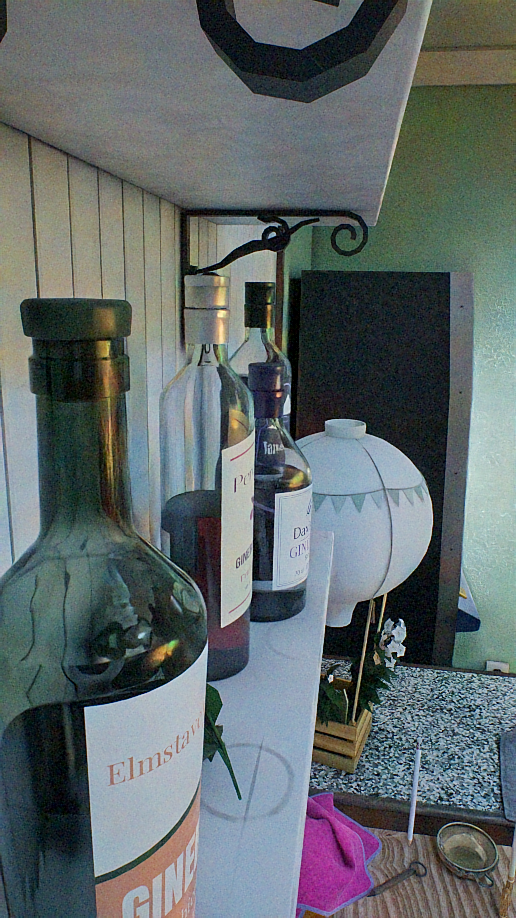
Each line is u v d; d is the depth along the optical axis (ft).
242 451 1.546
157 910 0.757
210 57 0.692
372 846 3.093
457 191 7.043
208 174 1.400
